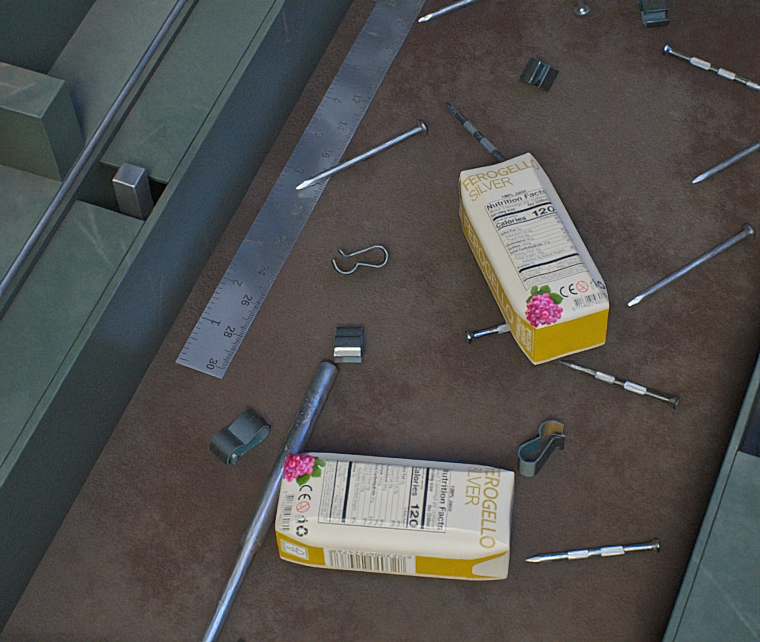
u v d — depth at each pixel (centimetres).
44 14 83.1
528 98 94.3
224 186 88.0
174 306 86.5
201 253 87.8
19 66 82.3
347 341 83.5
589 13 97.6
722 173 91.0
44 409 75.4
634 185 90.8
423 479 77.1
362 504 76.5
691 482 81.1
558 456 82.1
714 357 84.9
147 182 81.3
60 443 78.0
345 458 78.3
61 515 80.8
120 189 80.7
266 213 90.5
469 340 85.3
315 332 86.4
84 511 81.4
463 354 85.4
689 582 69.9
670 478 81.3
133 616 78.4
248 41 86.8
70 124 80.2
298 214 90.4
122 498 81.7
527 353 83.5
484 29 97.2
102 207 84.9
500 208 85.0
